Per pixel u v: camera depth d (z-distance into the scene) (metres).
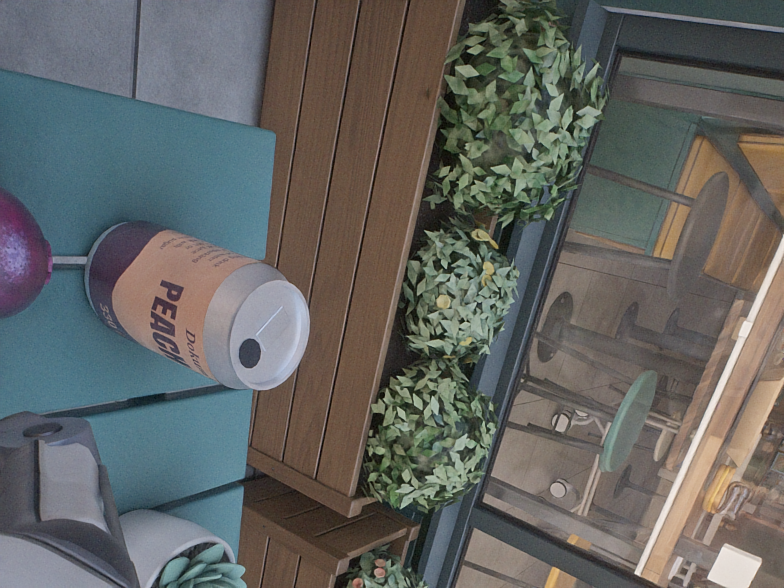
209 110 1.173
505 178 1.071
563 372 3.302
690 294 4.881
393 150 1.108
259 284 0.329
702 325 5.764
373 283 1.190
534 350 2.872
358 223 1.176
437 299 1.180
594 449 2.066
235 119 1.222
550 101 1.037
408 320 1.236
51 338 0.371
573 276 2.882
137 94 1.060
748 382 1.382
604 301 3.359
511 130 1.004
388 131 1.104
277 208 1.258
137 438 0.448
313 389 1.319
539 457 3.561
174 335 0.341
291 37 1.155
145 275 0.348
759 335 1.351
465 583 3.432
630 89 1.408
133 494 0.465
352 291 1.224
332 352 1.273
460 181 1.085
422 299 1.208
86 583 0.085
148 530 0.441
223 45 1.144
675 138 2.140
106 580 0.088
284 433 1.388
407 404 1.283
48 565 0.082
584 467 4.457
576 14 1.208
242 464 0.546
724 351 2.356
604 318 3.474
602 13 1.221
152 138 0.370
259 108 1.254
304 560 1.447
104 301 0.362
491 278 1.186
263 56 1.215
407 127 1.086
